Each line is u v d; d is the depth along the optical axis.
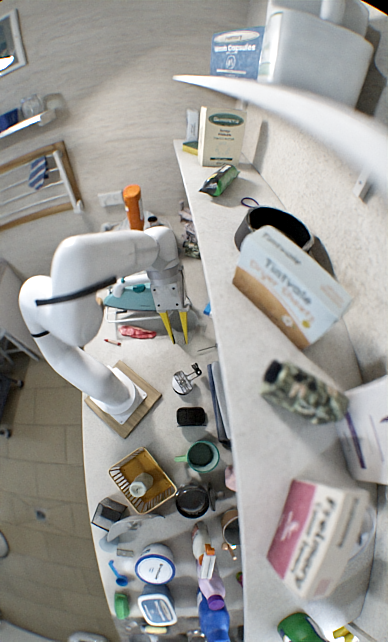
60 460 1.431
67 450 1.463
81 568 1.103
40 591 0.934
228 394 0.300
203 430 0.698
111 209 0.979
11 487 1.306
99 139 0.610
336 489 0.162
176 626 0.406
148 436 0.688
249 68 0.175
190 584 0.493
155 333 0.806
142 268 0.366
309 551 0.146
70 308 0.269
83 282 0.255
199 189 0.480
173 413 0.716
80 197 0.860
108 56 0.259
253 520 0.237
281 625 0.145
